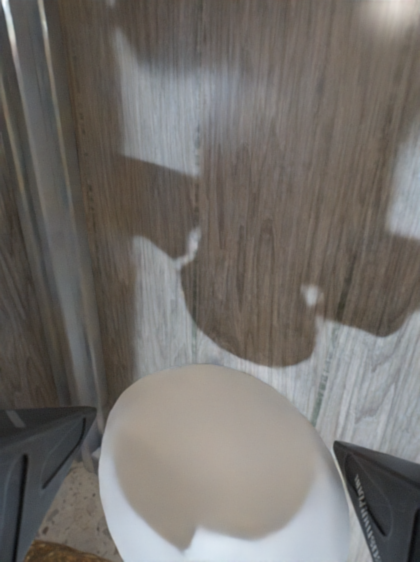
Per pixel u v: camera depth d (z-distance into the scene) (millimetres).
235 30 150
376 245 151
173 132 185
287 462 88
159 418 95
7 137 213
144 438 93
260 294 193
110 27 182
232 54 154
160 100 182
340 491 95
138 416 99
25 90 192
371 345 169
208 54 160
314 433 103
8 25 179
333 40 133
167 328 246
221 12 150
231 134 168
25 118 198
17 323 263
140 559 87
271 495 83
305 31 136
